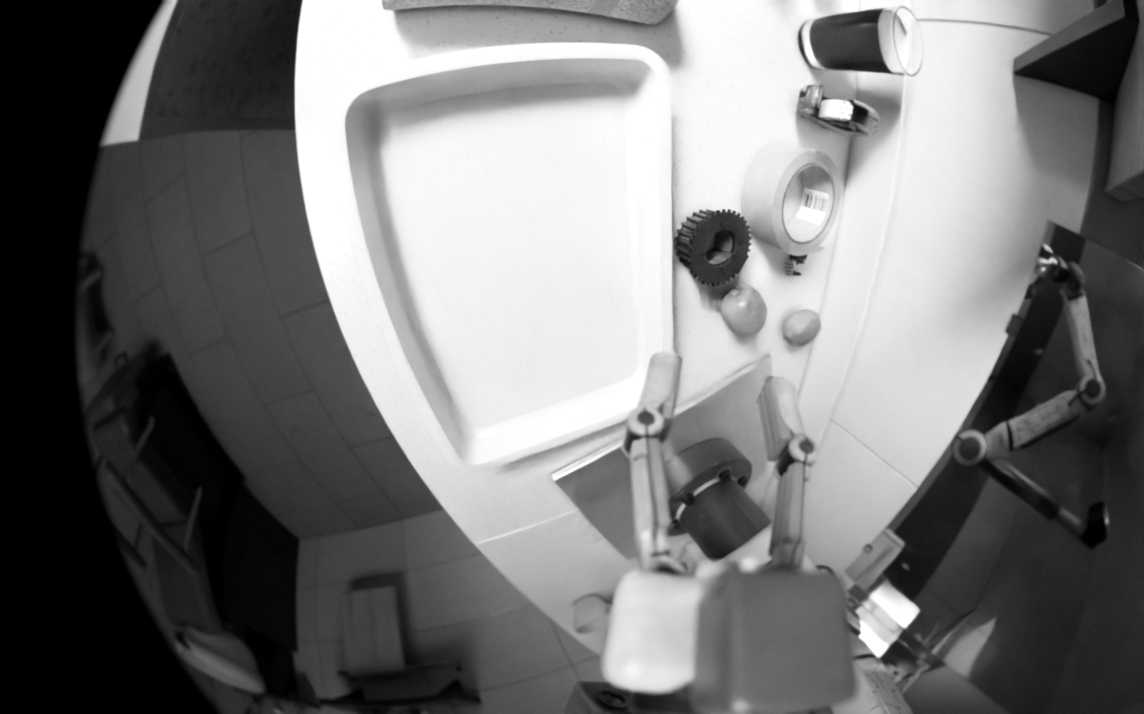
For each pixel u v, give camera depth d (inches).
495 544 14.01
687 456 17.30
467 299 9.06
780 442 4.65
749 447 21.77
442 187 7.37
